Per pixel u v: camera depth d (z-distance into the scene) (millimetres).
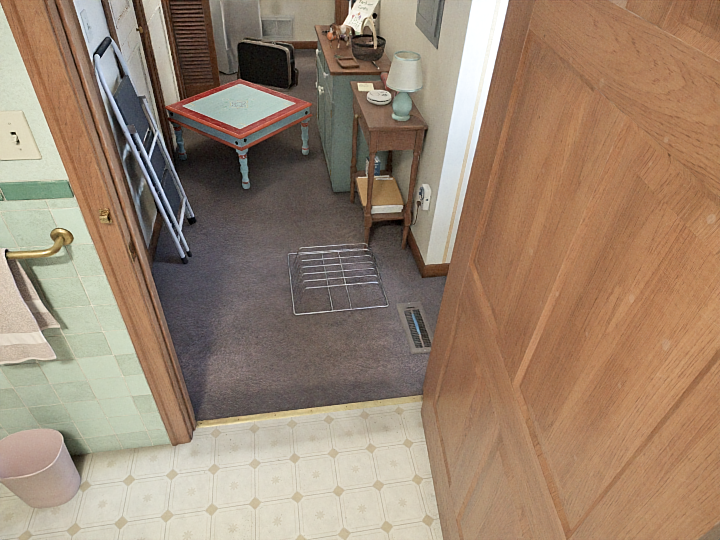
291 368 2248
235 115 3308
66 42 1005
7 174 1133
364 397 2151
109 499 1768
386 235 3052
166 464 1876
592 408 766
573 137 832
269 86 4766
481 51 1995
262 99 3532
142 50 2918
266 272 2734
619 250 695
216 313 2481
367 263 2839
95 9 2137
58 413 1704
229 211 3157
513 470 1080
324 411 2084
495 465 1195
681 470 575
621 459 703
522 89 1027
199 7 3866
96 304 1417
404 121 2434
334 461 1921
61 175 1156
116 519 1718
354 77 2902
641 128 645
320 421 2050
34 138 1090
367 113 2482
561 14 858
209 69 4182
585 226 793
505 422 1126
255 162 3647
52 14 948
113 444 1877
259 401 2108
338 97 2965
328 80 3108
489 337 1232
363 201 2815
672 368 595
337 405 2110
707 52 536
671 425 591
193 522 1724
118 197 1261
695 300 554
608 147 720
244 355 2290
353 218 3171
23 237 1236
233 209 3176
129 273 1360
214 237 2946
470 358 1392
